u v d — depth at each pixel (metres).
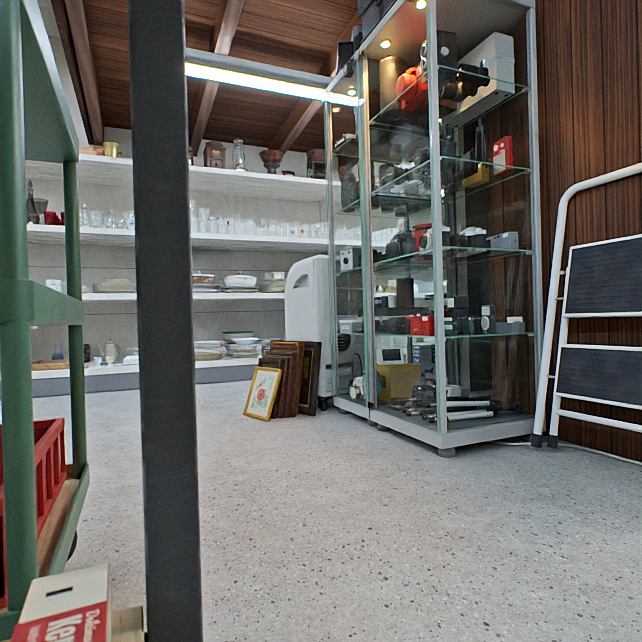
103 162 2.985
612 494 1.039
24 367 0.407
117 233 3.006
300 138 3.920
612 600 0.658
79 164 3.043
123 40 2.574
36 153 0.772
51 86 0.562
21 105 0.412
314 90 2.768
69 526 0.581
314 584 0.719
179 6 0.330
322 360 2.046
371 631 0.607
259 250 3.908
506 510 0.970
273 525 0.930
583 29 1.376
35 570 0.413
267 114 3.483
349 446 1.490
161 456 0.324
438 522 0.923
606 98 1.316
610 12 1.298
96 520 0.978
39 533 0.572
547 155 1.508
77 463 0.813
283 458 1.381
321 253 4.199
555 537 0.848
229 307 3.877
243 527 0.925
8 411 0.399
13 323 0.401
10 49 0.402
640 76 1.227
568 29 1.423
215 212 3.834
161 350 0.324
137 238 0.319
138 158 0.319
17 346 0.402
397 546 0.831
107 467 1.342
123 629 0.320
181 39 0.331
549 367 1.524
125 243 3.417
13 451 0.400
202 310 3.786
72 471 0.827
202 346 3.170
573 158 1.419
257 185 3.632
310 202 4.184
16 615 0.399
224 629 0.620
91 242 3.337
